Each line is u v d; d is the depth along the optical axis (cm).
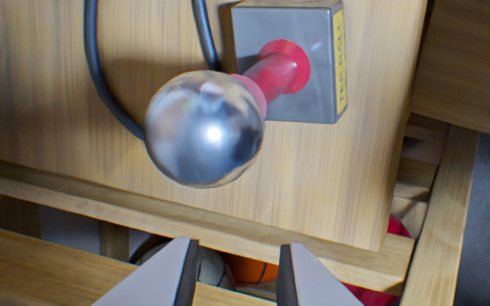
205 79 28.3
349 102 43.0
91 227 105.6
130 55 45.7
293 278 12.1
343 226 46.6
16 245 47.8
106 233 107.1
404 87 41.8
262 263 123.8
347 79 42.5
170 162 27.7
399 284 50.4
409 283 49.2
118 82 46.7
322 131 44.3
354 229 46.5
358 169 44.7
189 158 27.4
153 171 48.8
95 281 45.2
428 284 49.4
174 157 27.5
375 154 44.0
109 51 46.0
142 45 45.2
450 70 54.8
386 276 50.5
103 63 46.5
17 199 82.8
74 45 46.5
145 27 44.6
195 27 43.7
